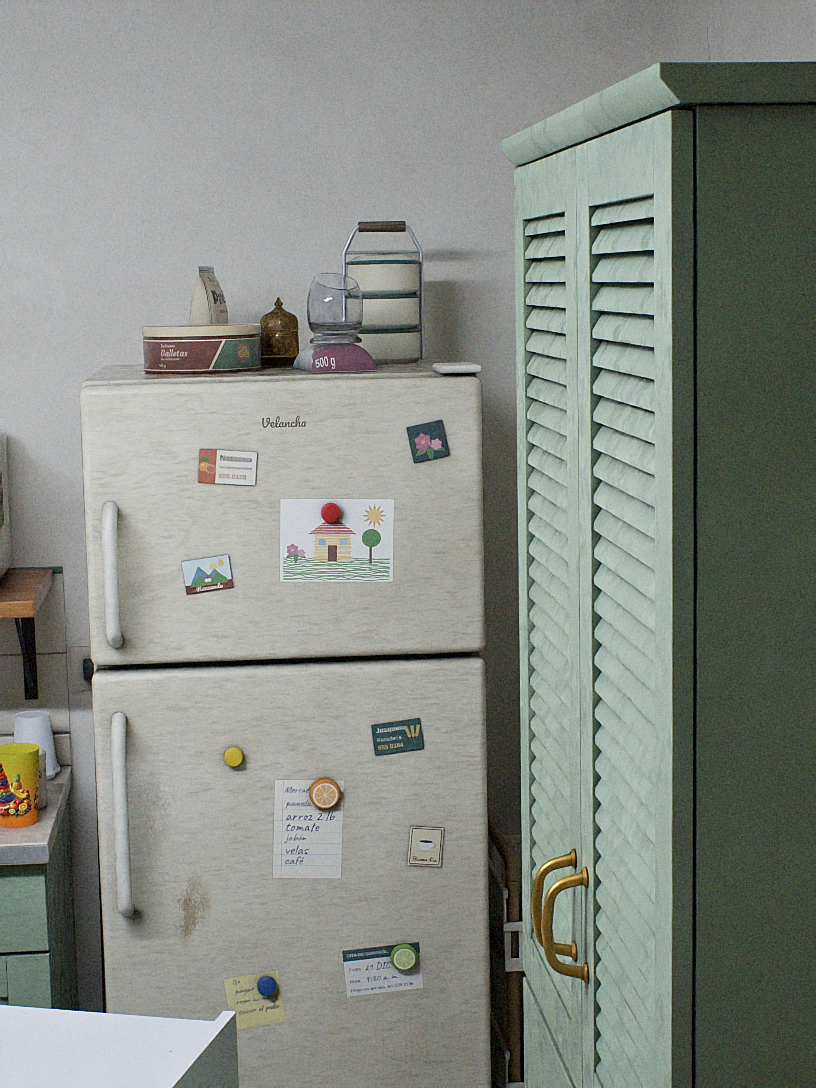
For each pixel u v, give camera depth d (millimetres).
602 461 1812
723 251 1476
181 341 3050
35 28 3413
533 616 2227
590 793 1884
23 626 3547
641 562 1668
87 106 3440
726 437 1495
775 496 1505
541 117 3514
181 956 2967
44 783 3286
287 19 3451
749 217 1474
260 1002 2988
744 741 1529
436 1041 3023
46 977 3150
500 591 3625
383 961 2997
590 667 1863
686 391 1489
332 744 2944
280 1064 3005
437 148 3505
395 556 2914
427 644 2937
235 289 3506
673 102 1460
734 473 1500
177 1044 2407
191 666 2937
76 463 3523
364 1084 3022
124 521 2870
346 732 2944
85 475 2860
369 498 2899
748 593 1513
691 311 1481
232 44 3448
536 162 2083
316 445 2881
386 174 3503
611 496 1769
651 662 1637
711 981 1554
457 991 3015
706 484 1499
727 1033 1561
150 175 3466
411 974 3004
